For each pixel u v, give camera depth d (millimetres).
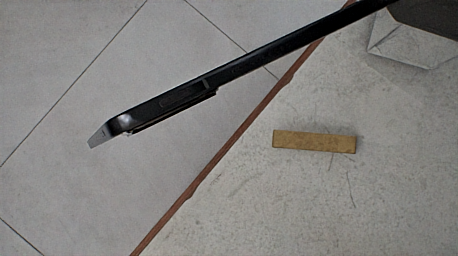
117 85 1556
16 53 1553
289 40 258
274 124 677
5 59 1551
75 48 1557
